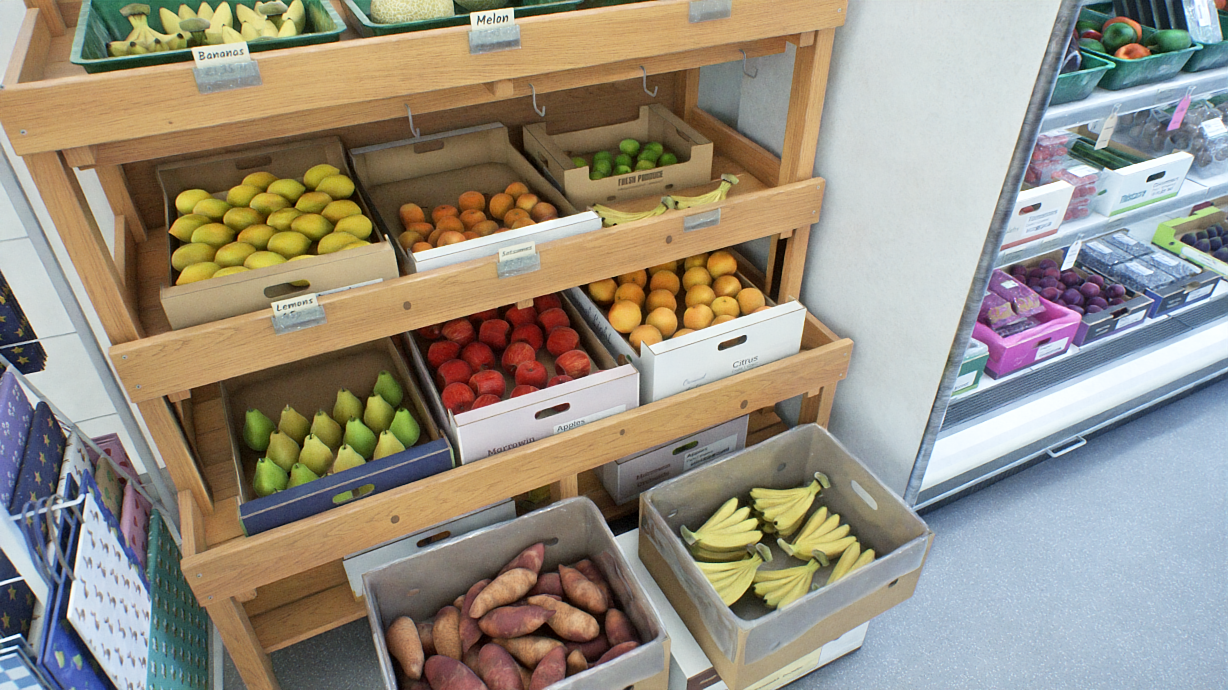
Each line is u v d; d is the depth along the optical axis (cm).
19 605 119.9
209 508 163.3
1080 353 244.1
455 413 170.8
